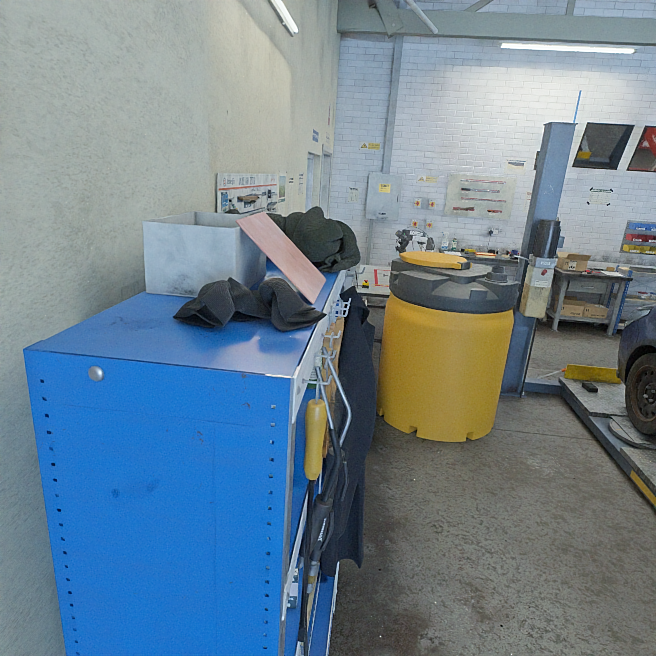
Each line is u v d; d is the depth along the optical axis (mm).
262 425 608
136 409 622
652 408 3379
